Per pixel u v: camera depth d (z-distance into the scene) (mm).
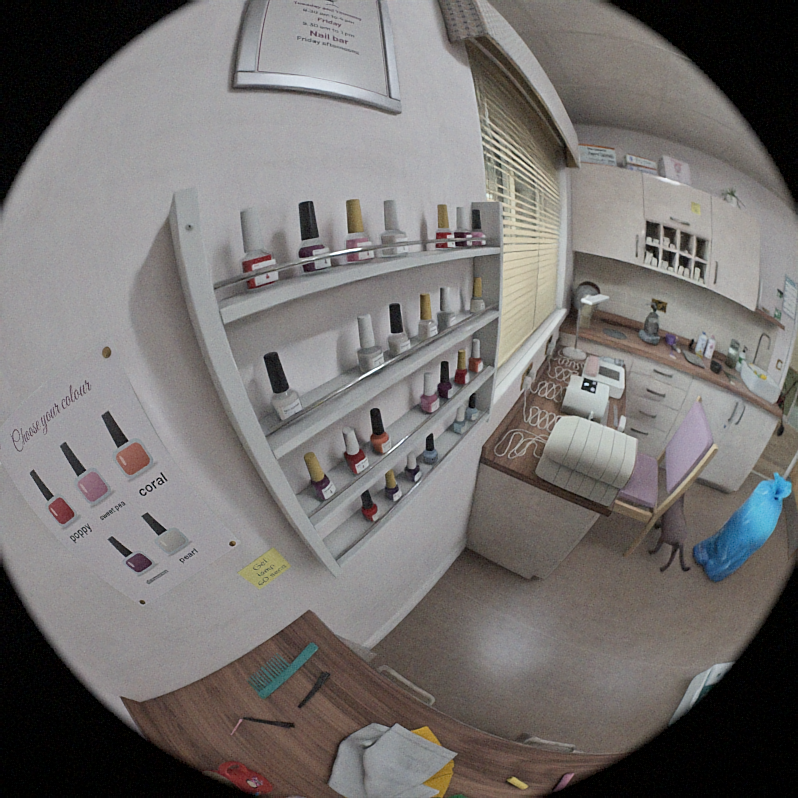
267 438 249
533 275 1012
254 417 210
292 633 383
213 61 71
